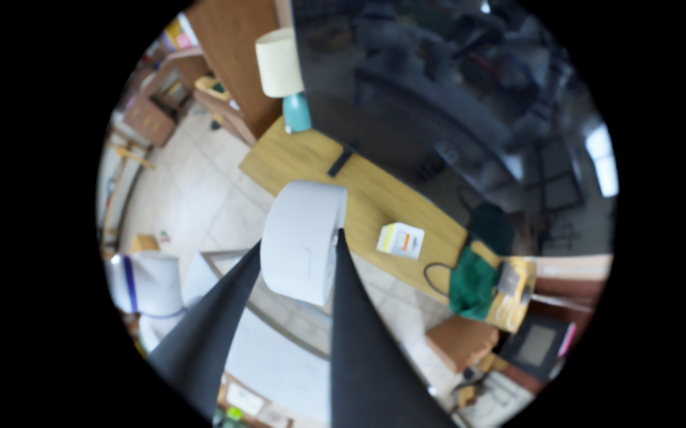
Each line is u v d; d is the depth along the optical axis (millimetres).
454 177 248
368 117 248
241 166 409
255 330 365
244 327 360
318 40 137
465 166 210
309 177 423
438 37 80
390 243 304
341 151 450
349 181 432
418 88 150
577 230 88
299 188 93
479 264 417
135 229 636
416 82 144
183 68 299
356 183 433
